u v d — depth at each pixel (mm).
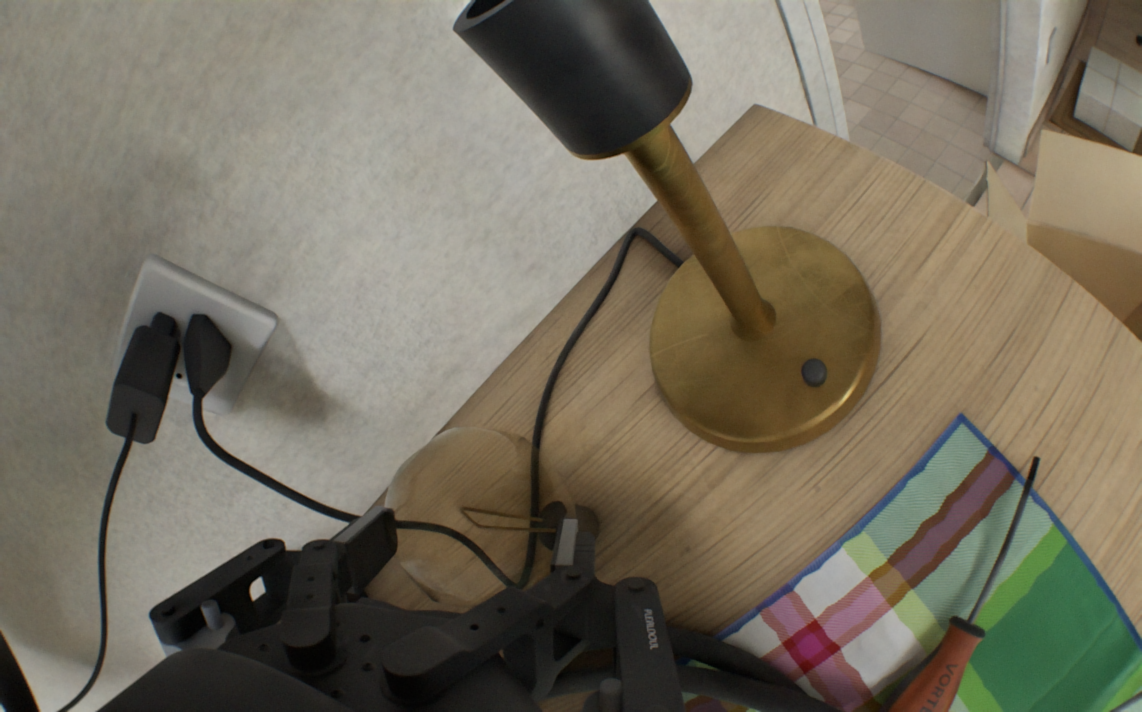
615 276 289
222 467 260
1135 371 86
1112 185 334
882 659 126
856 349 171
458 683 74
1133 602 55
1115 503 80
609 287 288
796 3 224
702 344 217
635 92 83
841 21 1280
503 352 325
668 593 196
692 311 228
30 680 243
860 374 168
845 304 180
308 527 346
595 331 286
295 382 253
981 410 138
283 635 71
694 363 217
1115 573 68
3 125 71
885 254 189
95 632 278
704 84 251
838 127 326
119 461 122
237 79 138
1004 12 455
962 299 157
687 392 215
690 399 212
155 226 153
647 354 257
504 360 328
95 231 134
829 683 134
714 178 273
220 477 264
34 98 78
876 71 1127
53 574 208
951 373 152
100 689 355
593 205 278
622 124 89
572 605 108
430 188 221
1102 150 321
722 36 231
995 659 94
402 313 262
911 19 877
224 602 90
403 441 334
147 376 141
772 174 247
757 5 223
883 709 106
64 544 204
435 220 234
